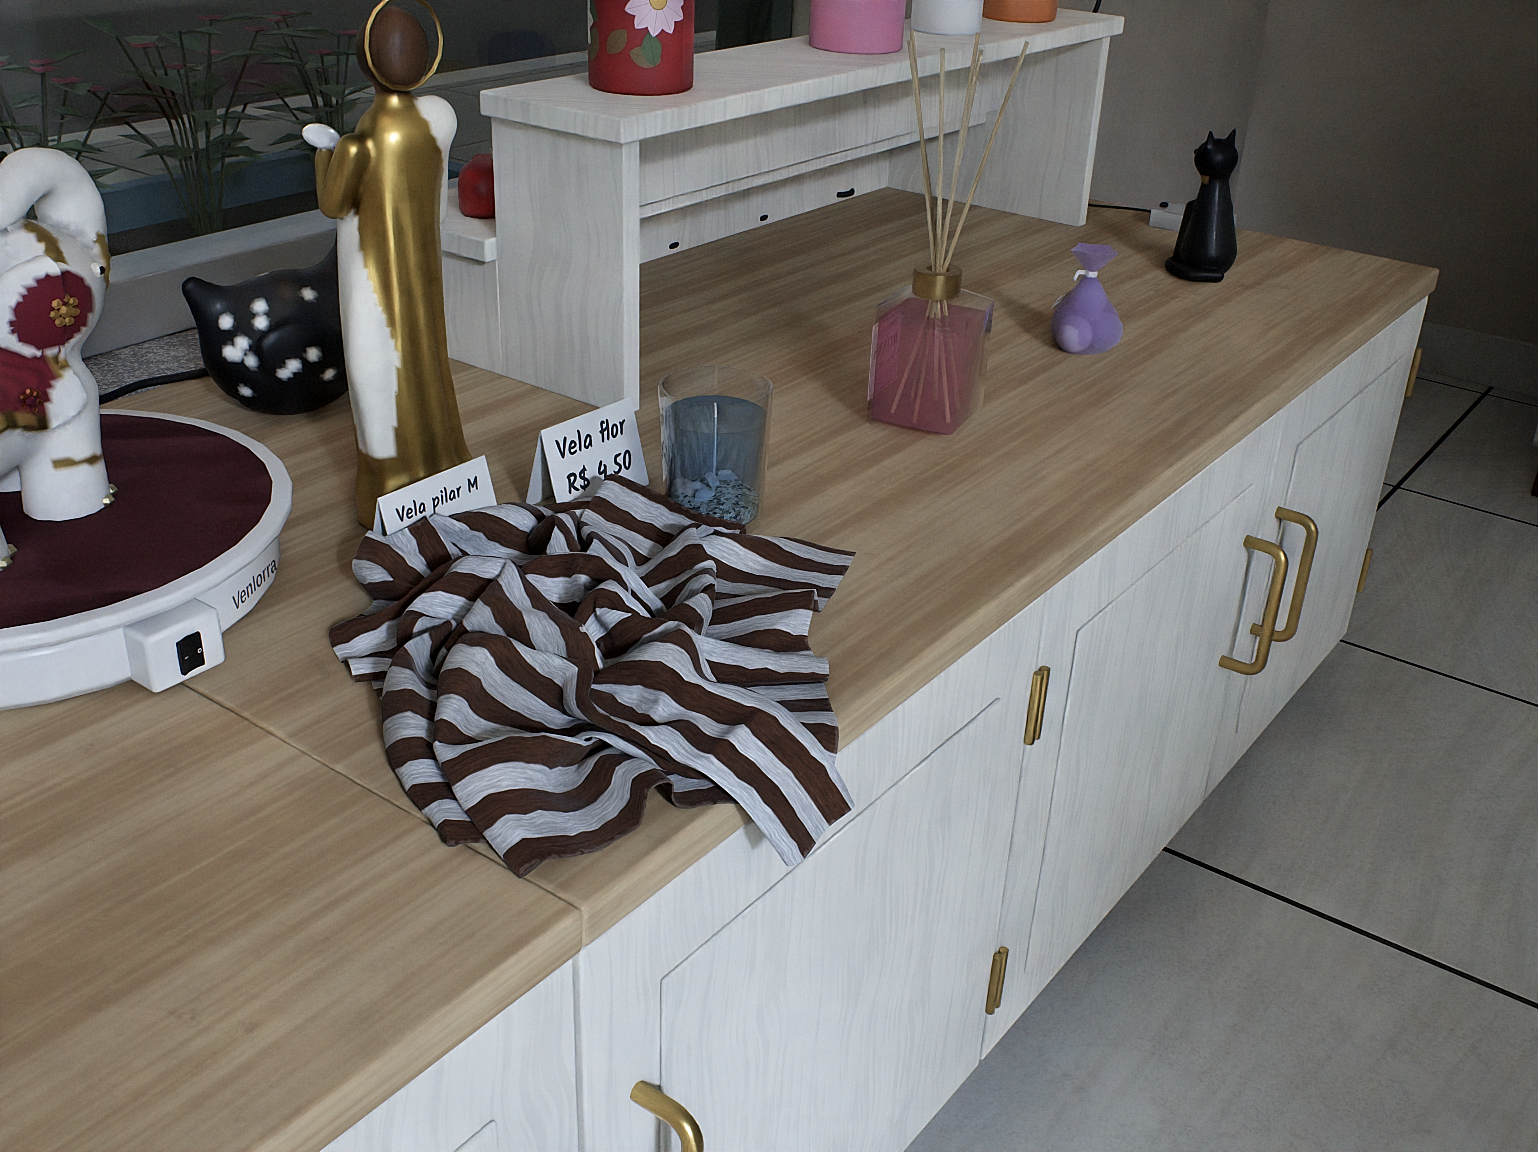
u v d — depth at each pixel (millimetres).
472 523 815
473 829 616
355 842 619
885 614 805
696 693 685
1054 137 1508
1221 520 1119
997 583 841
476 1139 581
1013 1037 1185
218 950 560
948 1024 978
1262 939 1297
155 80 1578
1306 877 1374
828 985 804
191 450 843
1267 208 2683
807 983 782
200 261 1148
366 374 818
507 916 583
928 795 833
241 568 737
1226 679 1285
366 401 825
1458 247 2515
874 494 939
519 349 1075
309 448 968
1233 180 2680
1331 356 1224
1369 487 1492
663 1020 672
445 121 794
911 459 989
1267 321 1278
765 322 1223
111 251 1657
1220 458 1082
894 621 799
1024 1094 1134
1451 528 2048
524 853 600
